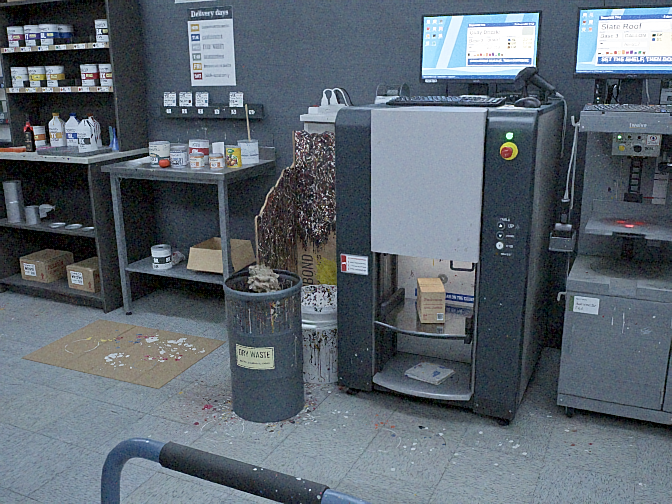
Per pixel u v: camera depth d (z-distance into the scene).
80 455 2.398
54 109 4.231
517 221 2.308
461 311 2.689
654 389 2.405
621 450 2.372
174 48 3.753
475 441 2.456
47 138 4.323
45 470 2.307
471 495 2.145
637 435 2.467
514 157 2.254
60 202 4.420
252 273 2.645
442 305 2.549
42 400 2.804
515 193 2.286
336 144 2.530
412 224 2.453
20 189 4.005
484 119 2.265
